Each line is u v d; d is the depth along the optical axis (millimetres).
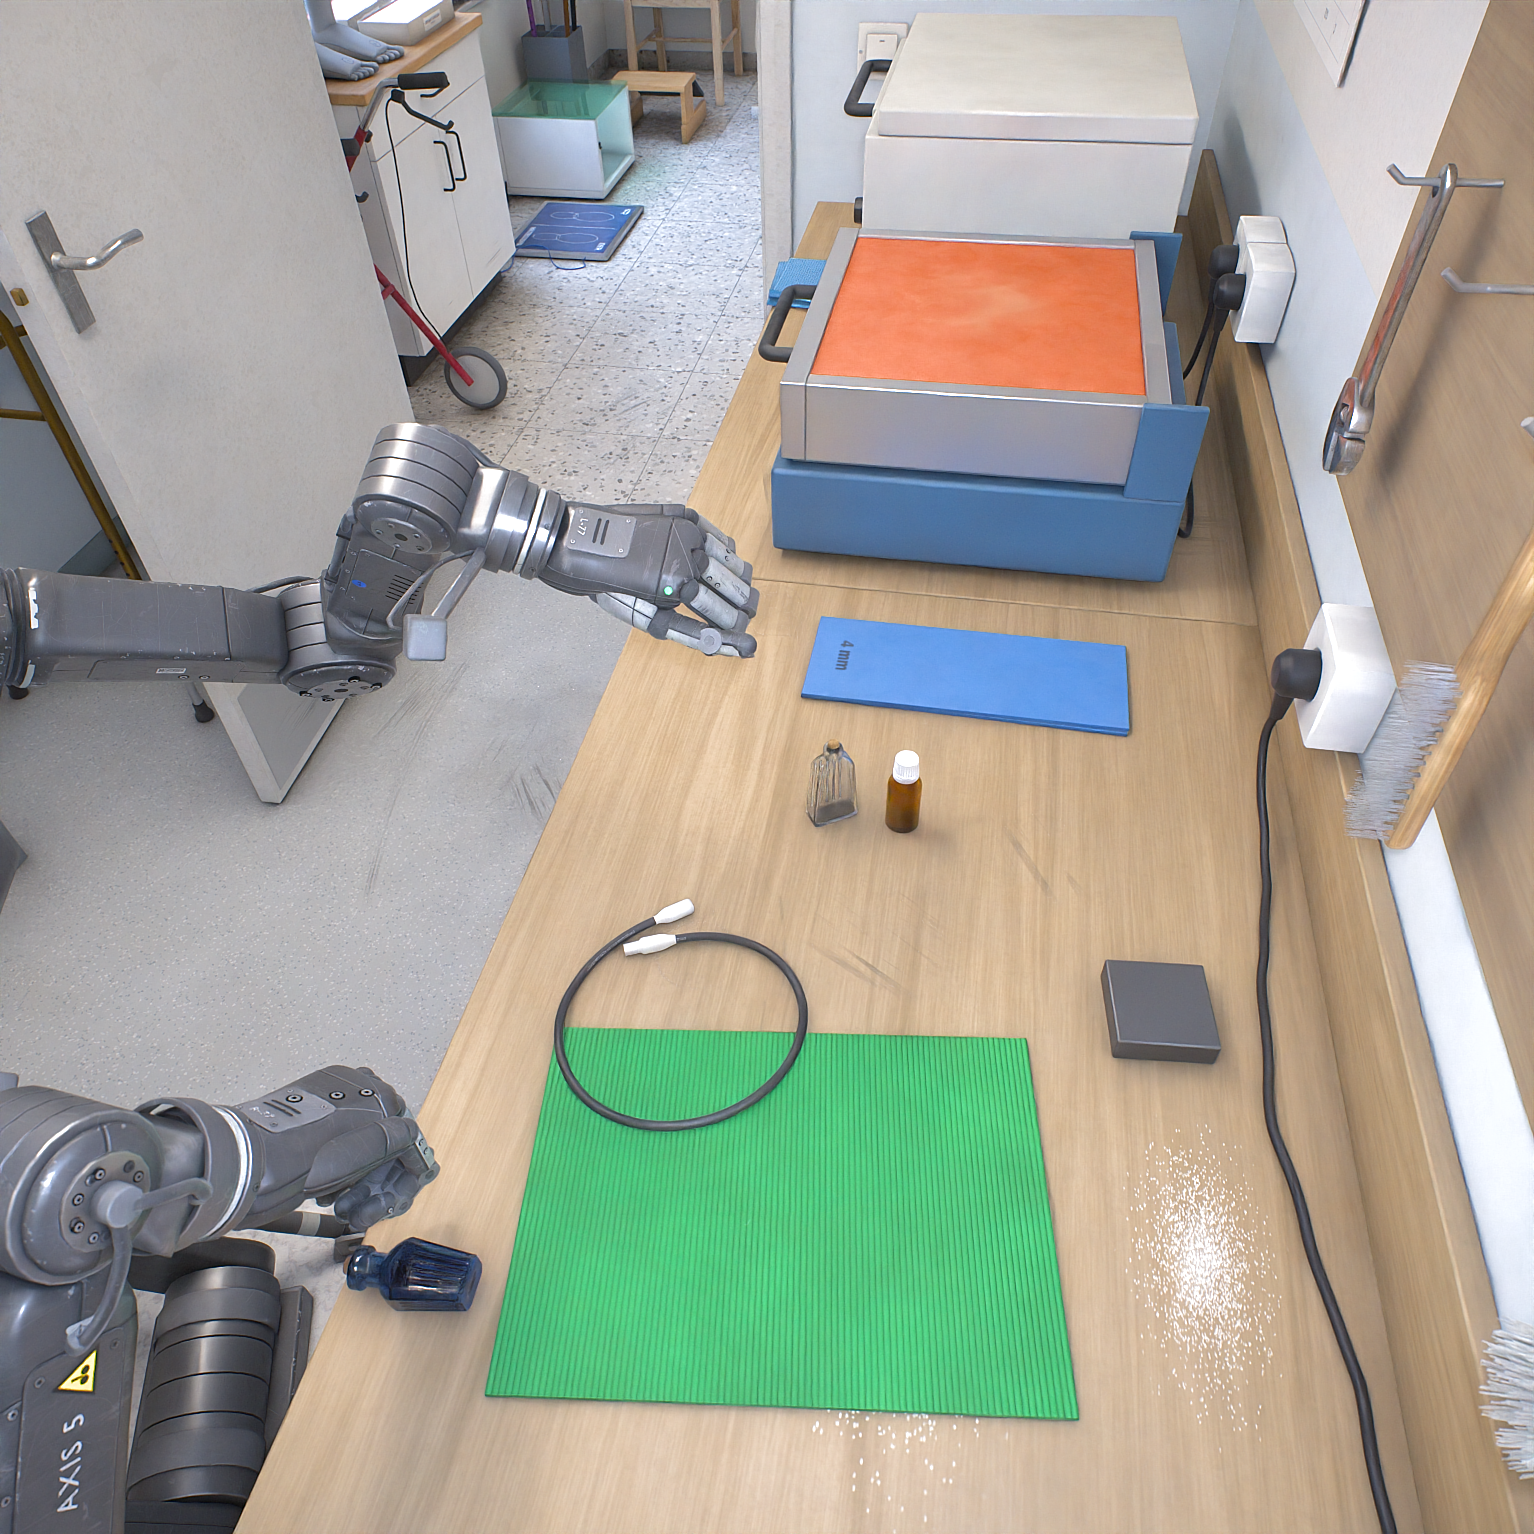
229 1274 1244
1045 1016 830
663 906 910
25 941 2028
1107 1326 681
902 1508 619
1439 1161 644
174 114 1772
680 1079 797
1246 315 1268
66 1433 454
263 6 1967
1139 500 1112
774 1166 750
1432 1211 633
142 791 2283
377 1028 1882
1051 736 1037
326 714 2378
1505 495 652
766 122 2019
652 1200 736
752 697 1084
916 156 1404
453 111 3396
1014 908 900
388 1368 675
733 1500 623
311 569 2272
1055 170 1386
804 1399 653
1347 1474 626
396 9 3291
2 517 2525
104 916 2063
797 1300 691
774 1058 806
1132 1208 730
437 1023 1886
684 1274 703
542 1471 635
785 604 1186
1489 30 761
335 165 2287
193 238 1839
